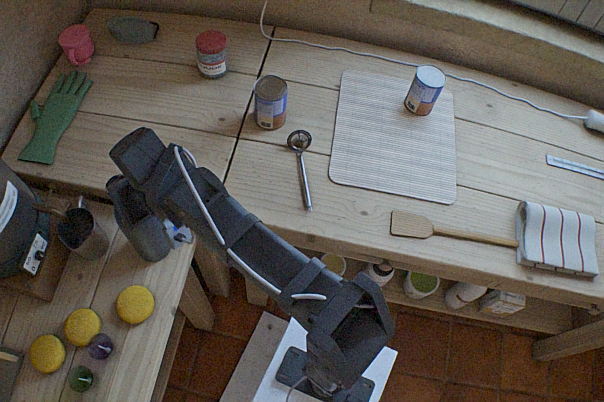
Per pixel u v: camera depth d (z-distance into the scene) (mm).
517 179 969
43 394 833
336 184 961
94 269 946
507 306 1373
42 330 889
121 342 882
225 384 1600
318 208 938
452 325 1685
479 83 1085
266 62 1110
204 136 1014
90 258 935
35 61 1072
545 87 1108
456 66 1116
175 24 1178
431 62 1119
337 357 406
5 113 1023
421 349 1645
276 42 1142
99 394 837
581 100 1101
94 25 1189
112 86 1084
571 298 887
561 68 1036
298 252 450
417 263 918
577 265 852
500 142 1012
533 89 1091
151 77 1094
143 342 882
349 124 1022
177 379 1607
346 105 1046
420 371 1610
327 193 952
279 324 1681
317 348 402
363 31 1137
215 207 479
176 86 1079
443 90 1072
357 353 443
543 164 988
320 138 1010
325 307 424
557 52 974
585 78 1028
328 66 1105
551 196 951
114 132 1023
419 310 1709
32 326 892
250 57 1118
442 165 977
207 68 1045
